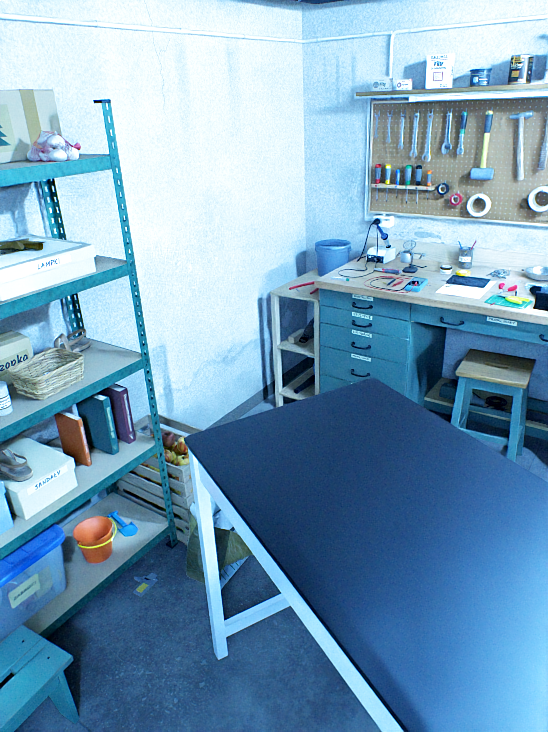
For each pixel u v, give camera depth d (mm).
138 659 2006
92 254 1832
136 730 1779
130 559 2279
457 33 2743
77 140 2155
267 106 3061
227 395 3327
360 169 3286
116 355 2128
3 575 1873
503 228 2964
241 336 3317
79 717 1825
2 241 1929
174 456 2567
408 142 3048
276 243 3412
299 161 3428
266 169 3173
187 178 2679
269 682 1906
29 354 1974
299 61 3213
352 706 1820
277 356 3404
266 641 2050
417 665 961
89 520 2306
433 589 1106
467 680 933
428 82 2785
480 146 2854
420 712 889
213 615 1890
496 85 2733
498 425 3081
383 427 1645
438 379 3435
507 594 1087
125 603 2232
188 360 2968
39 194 2073
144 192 2480
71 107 2105
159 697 1875
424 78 2904
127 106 2310
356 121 3192
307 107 3326
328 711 1808
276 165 3243
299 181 3475
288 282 3383
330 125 3288
